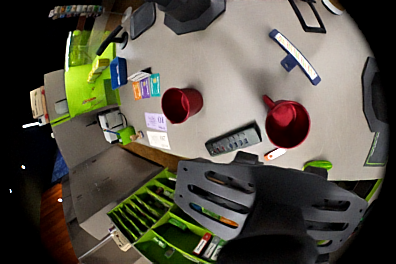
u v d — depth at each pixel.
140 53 0.371
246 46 0.205
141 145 2.553
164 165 2.323
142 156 2.741
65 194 1.664
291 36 0.137
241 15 0.171
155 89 0.393
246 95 0.253
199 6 0.172
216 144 0.310
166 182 2.271
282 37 0.145
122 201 1.393
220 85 0.277
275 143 0.183
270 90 0.219
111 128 0.562
